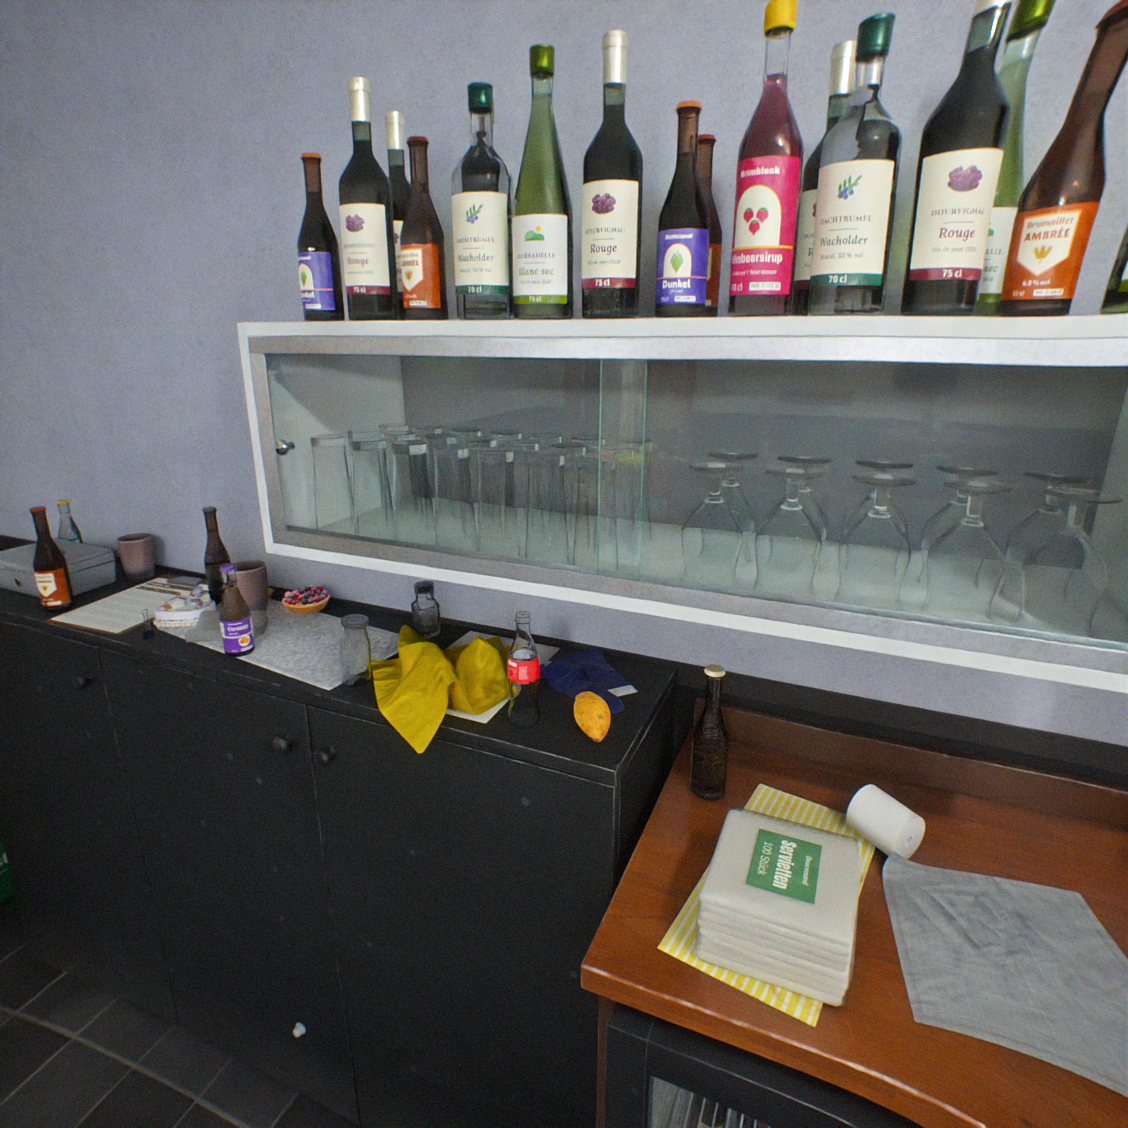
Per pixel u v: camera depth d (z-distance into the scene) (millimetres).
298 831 1305
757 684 1217
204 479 1659
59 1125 1580
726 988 781
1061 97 862
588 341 797
